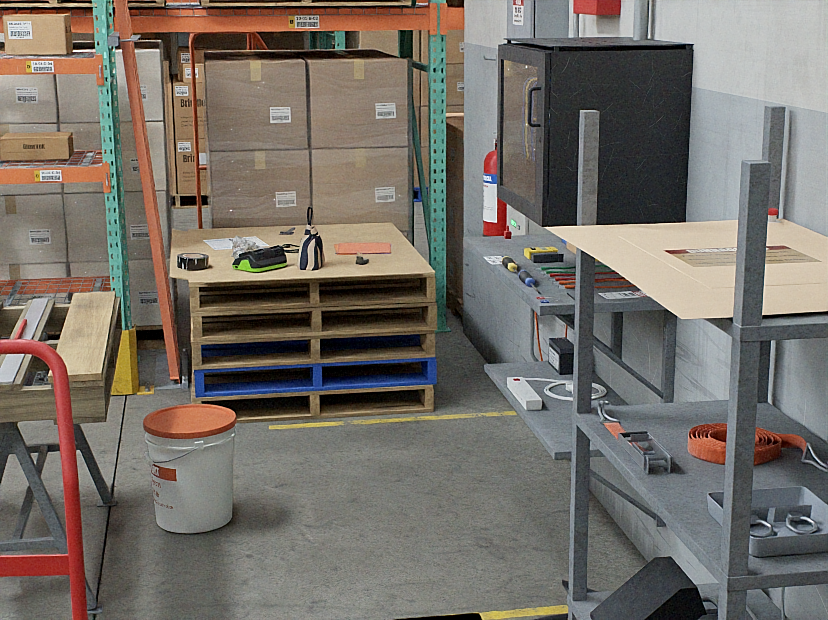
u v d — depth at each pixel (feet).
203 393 17.976
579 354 10.114
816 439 9.619
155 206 19.808
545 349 17.408
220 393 18.016
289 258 19.121
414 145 24.221
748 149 10.801
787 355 10.257
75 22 20.698
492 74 19.730
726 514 7.372
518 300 18.754
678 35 12.222
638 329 13.689
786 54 10.050
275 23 21.212
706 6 11.542
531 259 14.116
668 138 12.024
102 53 18.323
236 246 19.124
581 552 10.509
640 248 8.894
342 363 18.210
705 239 9.182
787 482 8.794
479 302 21.362
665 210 12.180
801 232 9.475
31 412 11.892
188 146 35.378
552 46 11.647
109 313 14.074
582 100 11.806
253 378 18.840
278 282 17.794
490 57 19.811
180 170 35.491
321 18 21.316
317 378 18.200
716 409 10.302
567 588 11.935
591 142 9.740
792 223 9.910
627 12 13.599
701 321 11.968
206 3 20.730
